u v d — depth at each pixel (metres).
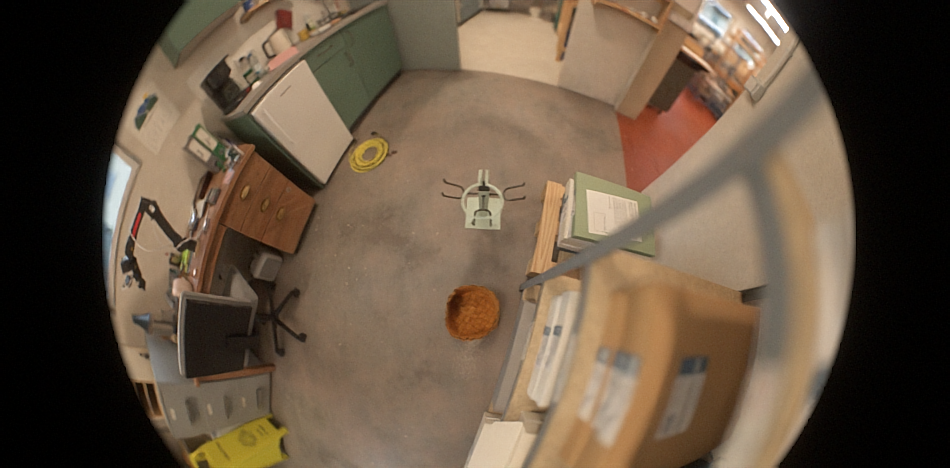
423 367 0.978
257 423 0.553
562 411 0.263
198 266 0.392
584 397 0.266
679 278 0.326
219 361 0.336
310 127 0.978
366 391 0.916
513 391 0.563
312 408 0.832
